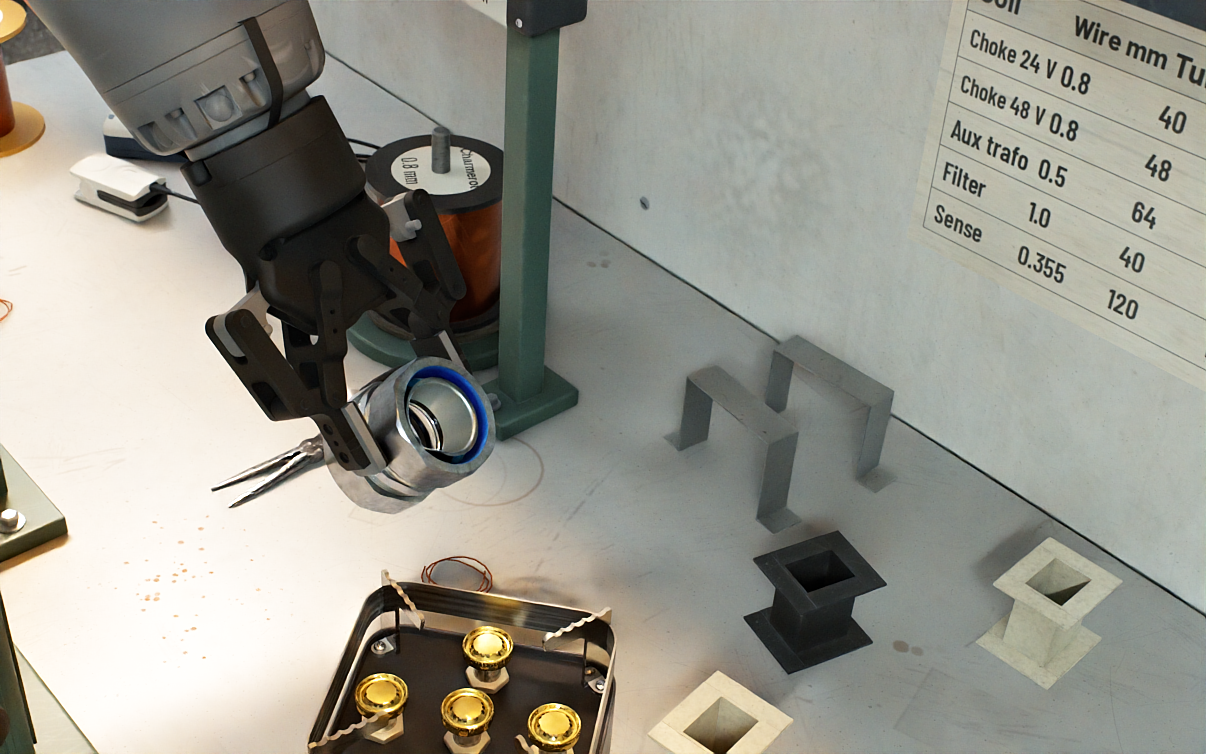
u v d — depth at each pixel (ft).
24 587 2.603
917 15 2.709
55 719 2.327
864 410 3.128
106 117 3.719
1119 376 2.666
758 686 2.521
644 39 3.275
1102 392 2.706
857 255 3.034
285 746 2.369
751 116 3.116
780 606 2.582
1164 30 2.363
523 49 2.576
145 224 3.531
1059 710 2.517
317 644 2.539
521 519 2.809
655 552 2.760
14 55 10.680
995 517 2.889
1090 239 2.600
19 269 3.357
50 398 3.009
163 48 2.165
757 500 2.888
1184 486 2.648
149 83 2.192
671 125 3.310
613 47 3.361
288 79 2.248
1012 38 2.574
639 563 2.735
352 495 2.542
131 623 2.552
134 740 2.361
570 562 2.727
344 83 4.148
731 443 3.019
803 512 2.869
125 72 2.194
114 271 3.372
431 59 3.914
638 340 3.277
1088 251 2.612
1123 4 2.399
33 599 2.583
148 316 3.245
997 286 2.797
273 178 2.279
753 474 2.948
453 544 2.747
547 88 2.634
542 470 2.922
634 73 3.340
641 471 2.936
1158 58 2.387
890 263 2.975
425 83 3.975
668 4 3.179
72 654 2.492
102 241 3.464
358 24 4.115
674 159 3.344
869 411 2.847
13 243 3.437
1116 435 2.717
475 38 3.736
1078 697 2.542
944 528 2.856
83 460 2.870
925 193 2.833
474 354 3.137
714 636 2.604
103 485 2.818
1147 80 2.415
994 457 2.956
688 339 3.291
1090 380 2.716
